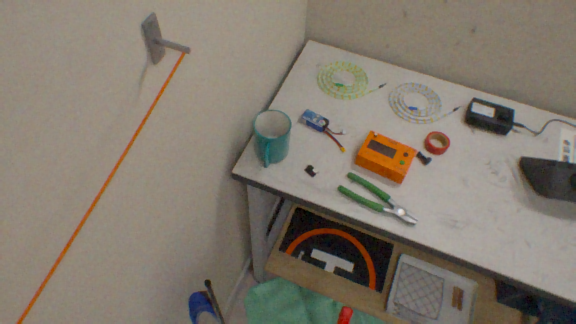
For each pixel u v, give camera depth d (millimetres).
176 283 858
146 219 627
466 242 809
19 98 337
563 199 820
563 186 803
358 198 840
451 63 1038
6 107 328
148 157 568
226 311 1406
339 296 1358
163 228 699
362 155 871
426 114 984
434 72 1079
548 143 956
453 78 1071
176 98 585
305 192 859
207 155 773
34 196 390
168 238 734
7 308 408
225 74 721
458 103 1017
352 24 1063
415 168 903
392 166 858
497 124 941
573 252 805
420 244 806
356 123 969
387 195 844
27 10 316
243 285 1542
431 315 1331
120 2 409
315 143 931
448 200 861
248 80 844
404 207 848
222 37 658
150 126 545
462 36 970
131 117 496
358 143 936
